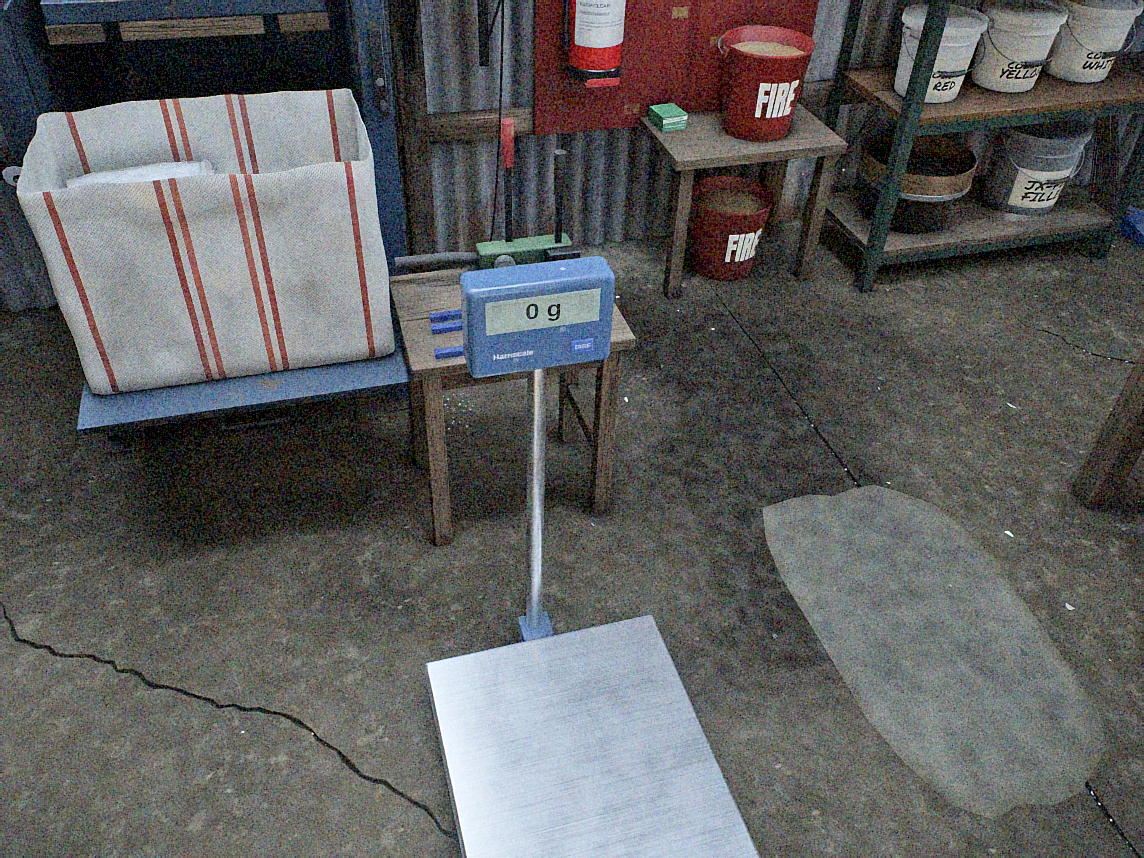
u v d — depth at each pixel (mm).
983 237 2972
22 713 1761
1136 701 1852
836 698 1835
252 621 1934
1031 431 2472
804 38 2677
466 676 1753
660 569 2072
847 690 1849
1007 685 1869
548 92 2708
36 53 1898
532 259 2007
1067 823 1657
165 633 1906
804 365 2666
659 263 3071
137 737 1730
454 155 2827
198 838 1591
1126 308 2941
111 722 1751
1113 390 2617
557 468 2310
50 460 2281
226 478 2251
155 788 1656
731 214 2817
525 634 1854
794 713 1806
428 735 1748
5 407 2426
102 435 2355
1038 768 1734
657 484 2278
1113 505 2269
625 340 1861
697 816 1560
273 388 1840
